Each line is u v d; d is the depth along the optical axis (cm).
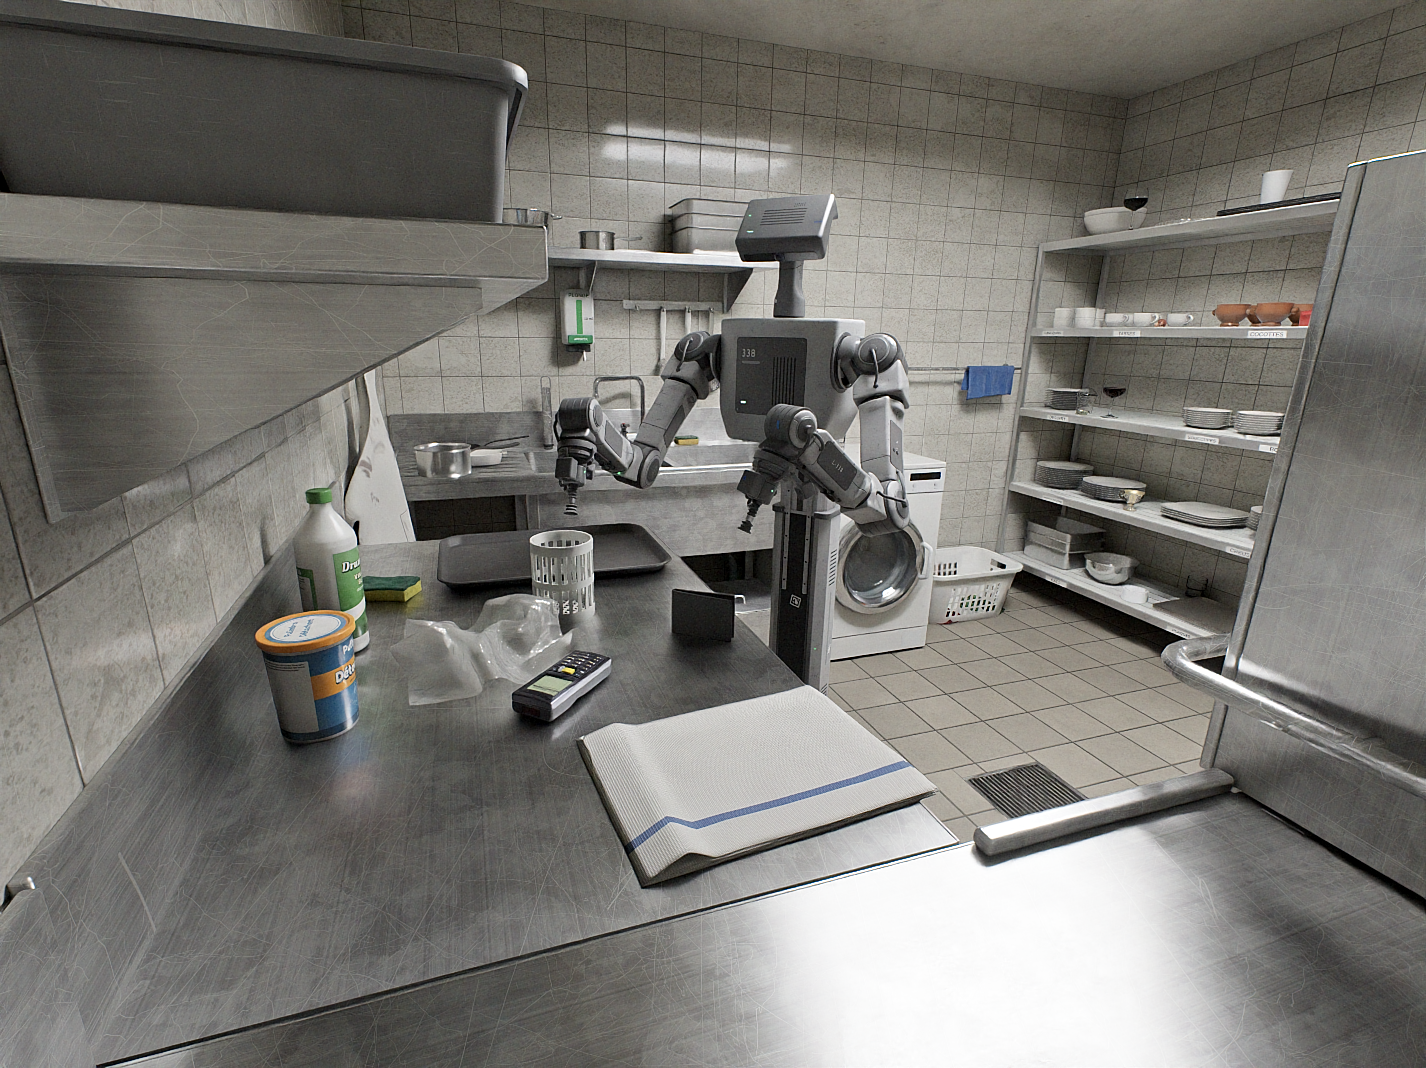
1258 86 284.6
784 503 178.4
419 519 284.7
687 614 110.1
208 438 50.6
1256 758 72.1
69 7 37.1
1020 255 342.2
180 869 60.8
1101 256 357.7
